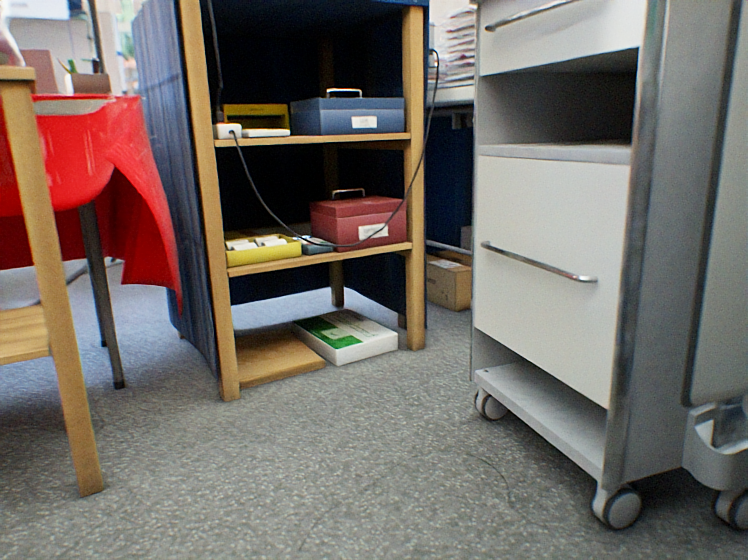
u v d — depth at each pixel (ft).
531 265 3.080
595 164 2.631
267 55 5.900
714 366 2.382
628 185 2.423
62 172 3.917
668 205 2.510
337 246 4.639
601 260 2.668
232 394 4.495
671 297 2.655
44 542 2.991
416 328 5.328
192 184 4.037
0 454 3.845
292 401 4.465
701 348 2.327
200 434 4.018
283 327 6.162
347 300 7.062
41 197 2.913
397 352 5.373
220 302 4.279
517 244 3.323
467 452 3.690
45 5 14.027
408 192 4.875
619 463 2.783
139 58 5.043
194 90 3.857
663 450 2.902
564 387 3.738
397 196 5.524
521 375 3.937
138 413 4.352
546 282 3.098
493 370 4.032
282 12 4.666
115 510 3.229
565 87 3.731
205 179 4.024
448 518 3.074
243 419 4.209
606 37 2.474
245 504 3.245
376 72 5.483
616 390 2.666
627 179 2.455
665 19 2.244
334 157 6.357
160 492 3.379
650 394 2.768
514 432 3.911
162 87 4.414
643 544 2.840
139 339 5.939
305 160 6.381
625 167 2.458
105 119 3.977
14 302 7.447
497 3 3.227
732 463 2.741
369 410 4.283
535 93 3.666
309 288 6.767
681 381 2.821
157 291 7.751
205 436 3.990
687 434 2.923
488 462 3.573
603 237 2.637
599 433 3.173
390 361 5.171
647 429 2.822
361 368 5.040
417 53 4.693
